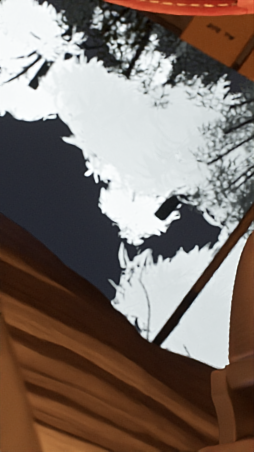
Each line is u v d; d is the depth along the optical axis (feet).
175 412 7.297
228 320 70.394
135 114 78.894
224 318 68.877
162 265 77.247
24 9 114.309
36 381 6.052
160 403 7.229
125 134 78.701
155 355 8.842
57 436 5.521
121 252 78.305
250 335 0.436
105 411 6.247
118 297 75.334
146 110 75.042
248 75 11.803
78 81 86.959
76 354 6.928
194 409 7.583
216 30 11.715
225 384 0.441
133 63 26.107
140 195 89.224
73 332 7.191
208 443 7.186
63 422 5.726
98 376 6.699
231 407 0.437
